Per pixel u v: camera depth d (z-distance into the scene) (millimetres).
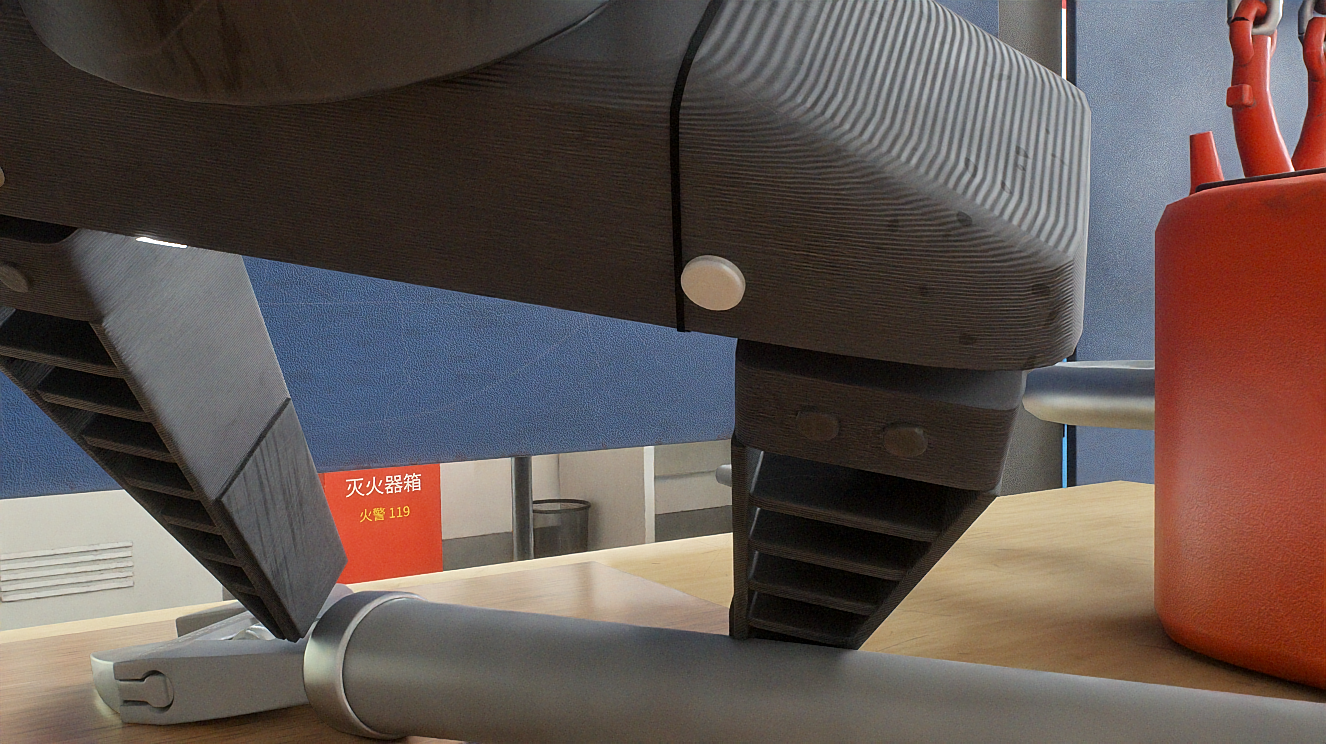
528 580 324
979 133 97
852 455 116
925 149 93
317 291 344
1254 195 224
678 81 88
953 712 125
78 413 163
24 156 113
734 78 89
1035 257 92
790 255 95
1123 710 115
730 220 94
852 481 127
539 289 106
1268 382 221
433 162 98
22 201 119
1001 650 252
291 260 113
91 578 3132
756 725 140
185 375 155
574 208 98
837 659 139
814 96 91
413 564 3894
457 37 85
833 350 101
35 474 306
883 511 124
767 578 140
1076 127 104
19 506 3041
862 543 132
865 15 101
